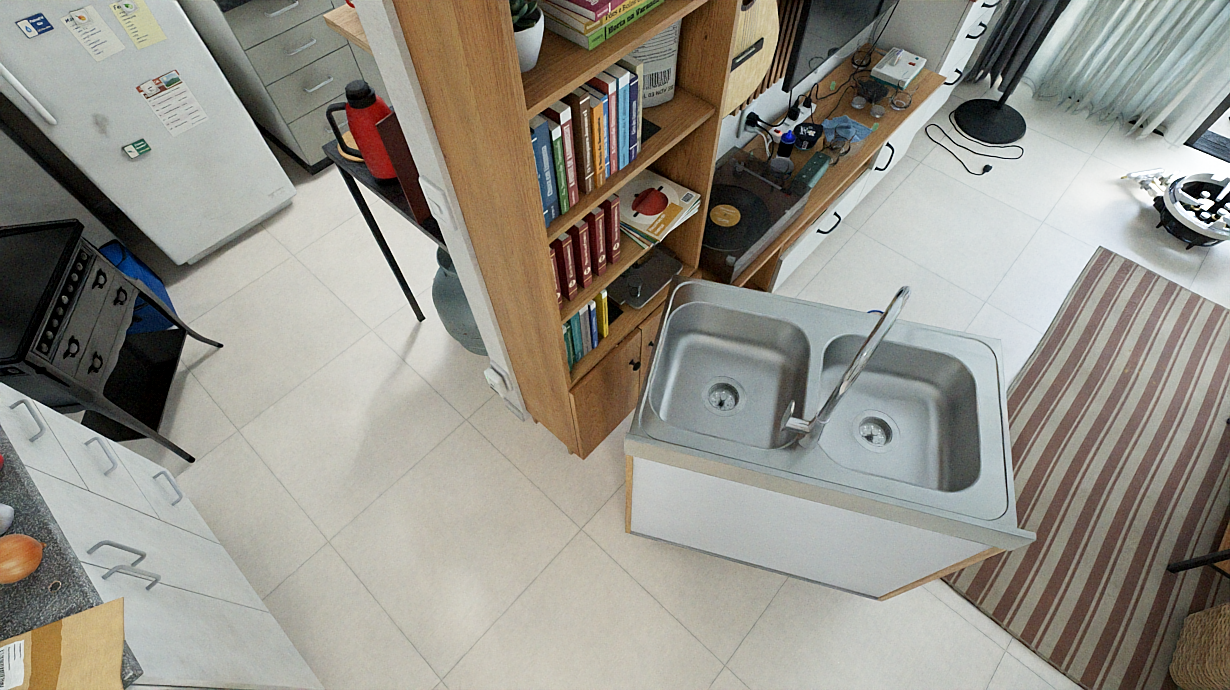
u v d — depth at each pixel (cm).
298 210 284.4
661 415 145.9
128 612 117.1
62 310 172.2
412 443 219.8
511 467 214.3
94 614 105.9
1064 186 285.2
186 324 249.9
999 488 121.7
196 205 247.1
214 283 261.4
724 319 150.4
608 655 181.8
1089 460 211.6
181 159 232.7
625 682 177.9
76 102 198.6
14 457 124.1
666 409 147.1
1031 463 211.4
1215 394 224.7
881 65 244.0
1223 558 174.4
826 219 236.3
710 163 149.9
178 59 213.1
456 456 216.8
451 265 218.9
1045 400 224.4
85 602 107.8
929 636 183.2
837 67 252.3
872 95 238.5
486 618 187.8
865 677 177.7
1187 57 276.9
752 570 194.3
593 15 95.4
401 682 178.8
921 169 292.8
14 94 186.1
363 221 279.9
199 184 243.2
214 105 230.5
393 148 136.3
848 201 247.9
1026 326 243.1
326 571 196.1
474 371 235.7
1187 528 198.6
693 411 146.8
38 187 225.0
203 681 120.6
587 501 207.3
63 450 149.1
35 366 162.1
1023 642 181.3
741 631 184.8
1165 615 184.7
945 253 264.2
